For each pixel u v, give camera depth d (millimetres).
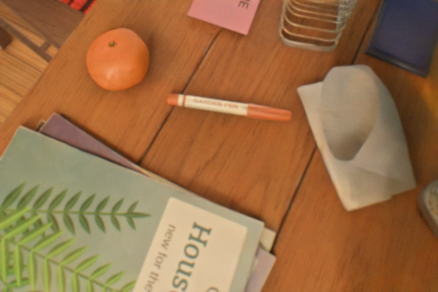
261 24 639
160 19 643
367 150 505
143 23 641
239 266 488
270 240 509
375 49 610
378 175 537
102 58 564
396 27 623
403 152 530
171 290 478
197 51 620
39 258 493
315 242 512
